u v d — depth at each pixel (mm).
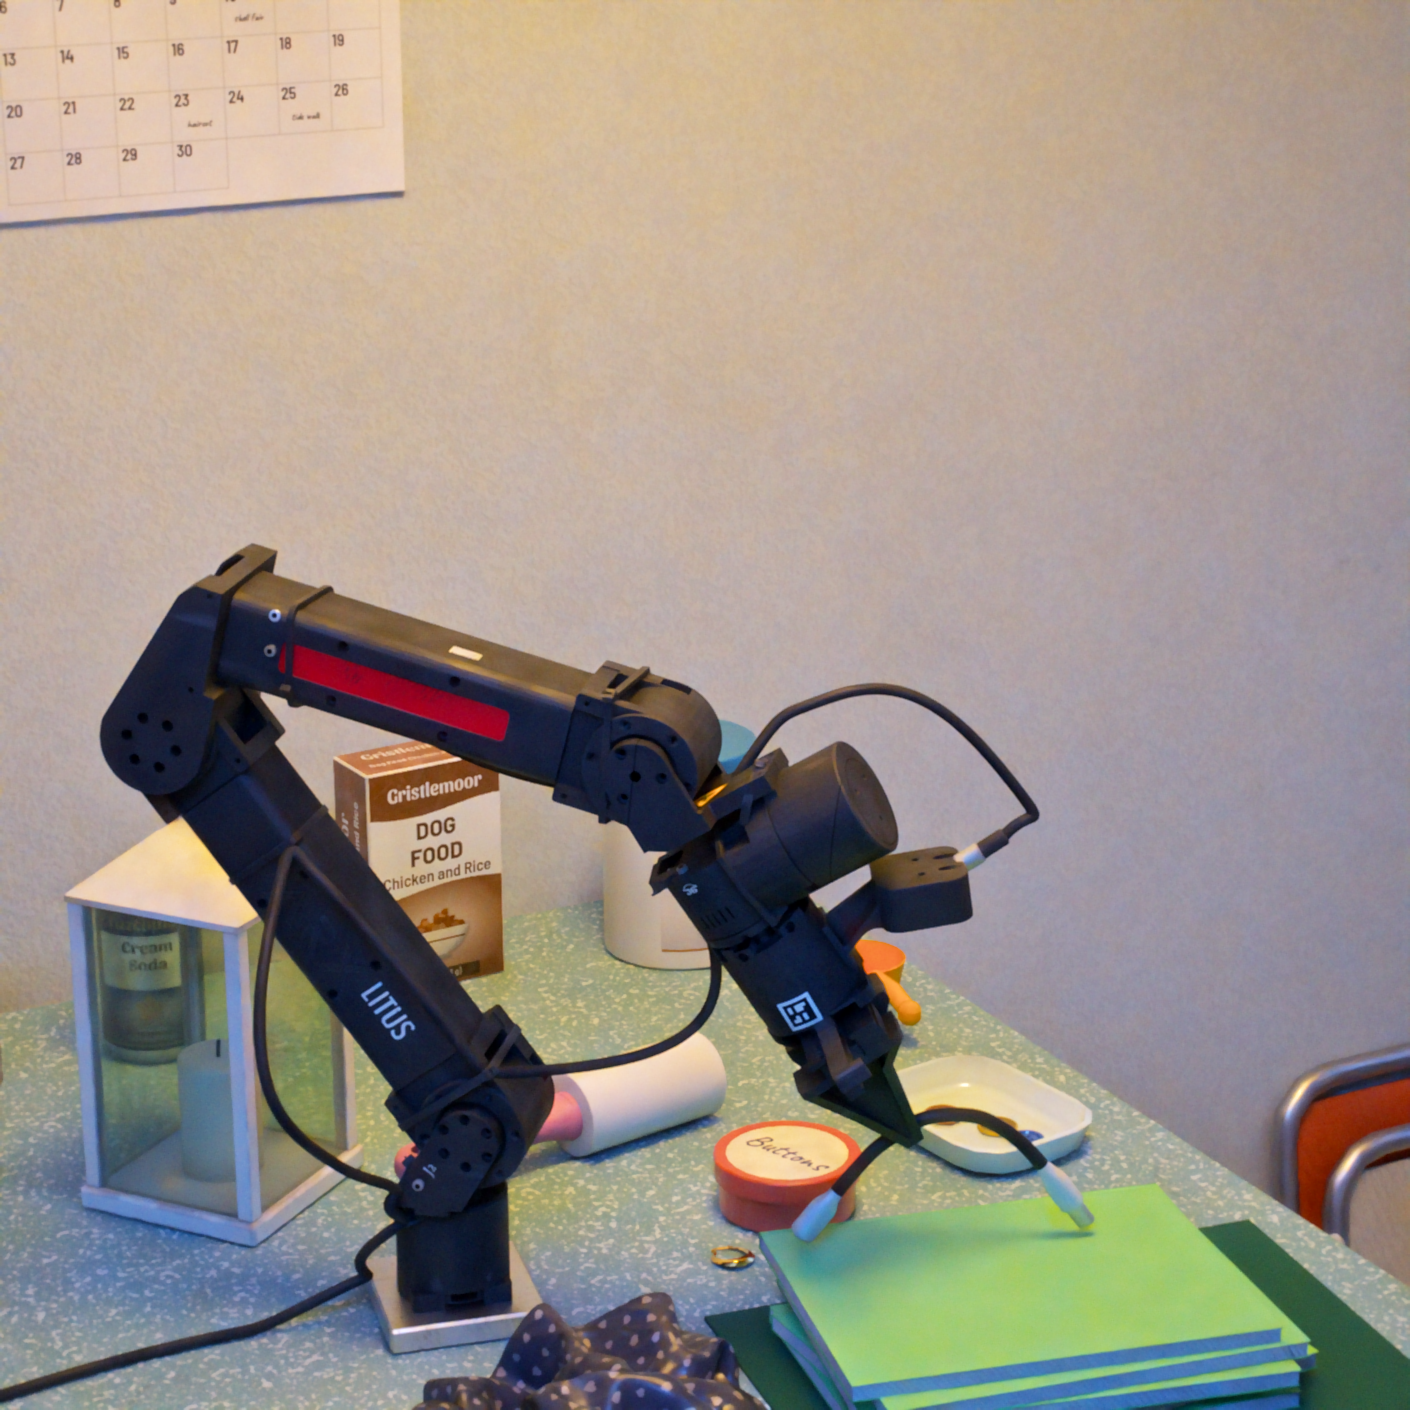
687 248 2267
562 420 2259
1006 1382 1620
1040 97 2368
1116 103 2400
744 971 1658
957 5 2315
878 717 2451
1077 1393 1625
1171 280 2467
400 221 2162
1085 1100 2028
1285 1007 2723
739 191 2274
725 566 2352
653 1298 1676
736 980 1671
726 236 2279
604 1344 1672
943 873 1660
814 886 1641
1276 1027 2725
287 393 2158
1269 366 2532
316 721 2234
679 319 2280
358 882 1708
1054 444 2458
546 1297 1787
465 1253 1733
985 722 2498
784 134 2279
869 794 1639
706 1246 1844
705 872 1632
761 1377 1698
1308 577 2608
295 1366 1716
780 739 2415
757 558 2363
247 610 1648
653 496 2309
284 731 1722
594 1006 2172
